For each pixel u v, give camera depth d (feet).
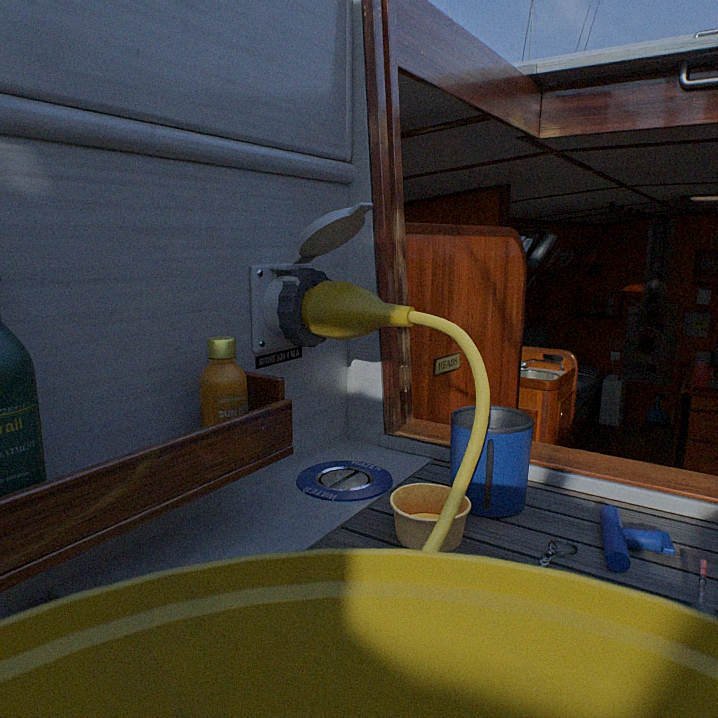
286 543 1.704
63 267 1.417
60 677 0.481
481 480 1.834
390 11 2.283
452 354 3.791
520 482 1.854
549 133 4.203
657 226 16.681
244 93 1.804
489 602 0.552
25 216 1.329
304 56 2.018
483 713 0.558
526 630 0.538
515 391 4.702
